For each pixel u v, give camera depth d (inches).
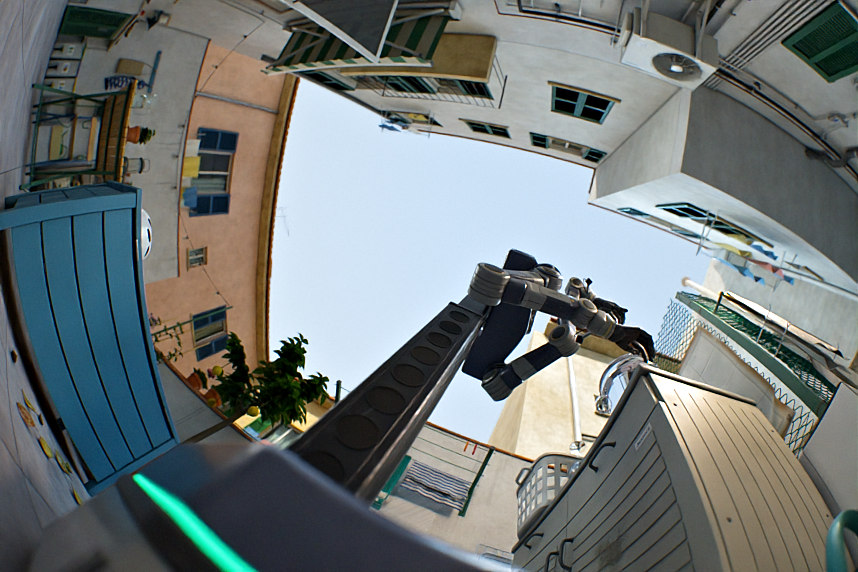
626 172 163.22
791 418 16.39
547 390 192.42
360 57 94.71
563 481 73.50
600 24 66.67
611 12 59.62
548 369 221.04
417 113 272.37
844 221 48.34
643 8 45.72
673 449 16.12
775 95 45.56
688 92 75.07
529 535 36.25
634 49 57.64
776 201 67.36
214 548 3.44
